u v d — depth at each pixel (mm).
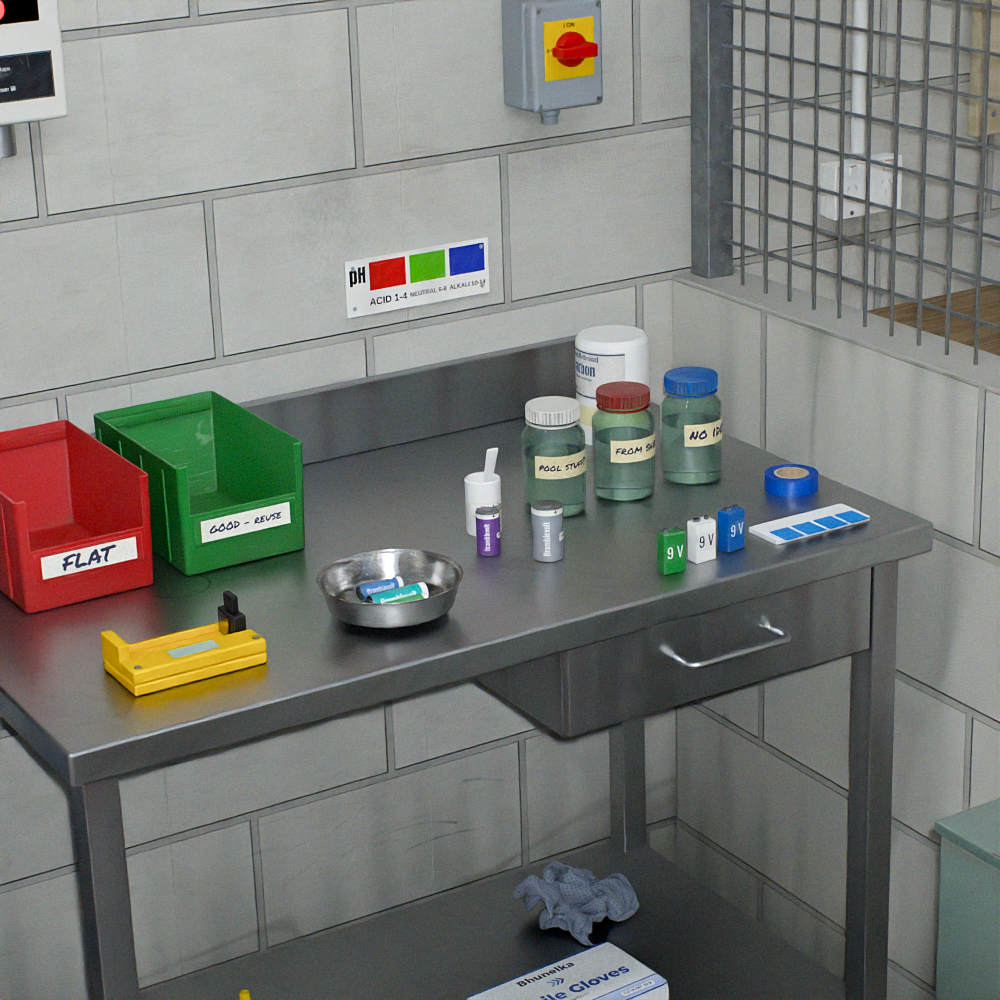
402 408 2955
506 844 3274
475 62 2906
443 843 3217
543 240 3030
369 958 3044
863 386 2847
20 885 2897
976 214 3400
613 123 3036
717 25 3016
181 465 2786
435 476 2852
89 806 2234
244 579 2560
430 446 2958
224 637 2347
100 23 2645
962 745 2824
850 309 2966
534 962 3022
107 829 2251
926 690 2862
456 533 2670
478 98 2923
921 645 2852
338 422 2912
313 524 2712
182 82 2715
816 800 3107
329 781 3091
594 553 2599
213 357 2833
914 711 2890
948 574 2782
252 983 2996
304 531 2632
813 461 2963
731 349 3065
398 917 3138
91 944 2302
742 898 3310
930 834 2913
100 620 2466
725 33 3026
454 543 2641
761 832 3235
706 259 3116
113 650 2311
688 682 2575
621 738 3230
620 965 2884
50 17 2565
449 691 3151
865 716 2744
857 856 2814
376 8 2817
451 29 2877
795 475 2786
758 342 3011
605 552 2601
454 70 2894
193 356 2819
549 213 3023
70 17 2626
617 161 3055
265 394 2883
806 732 3095
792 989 2943
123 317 2759
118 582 2528
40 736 2232
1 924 2898
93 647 2400
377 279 2914
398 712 3118
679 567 2538
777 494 2751
